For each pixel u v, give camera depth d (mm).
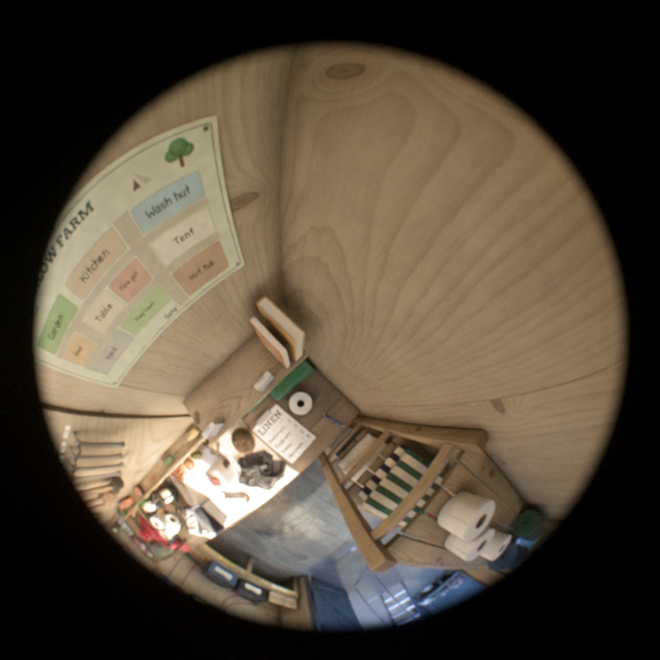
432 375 307
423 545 184
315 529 1198
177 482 556
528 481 182
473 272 141
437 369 286
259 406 882
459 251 139
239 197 201
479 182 75
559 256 52
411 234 167
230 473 649
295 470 784
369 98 58
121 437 209
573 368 69
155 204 101
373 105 65
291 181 213
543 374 114
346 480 548
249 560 736
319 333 590
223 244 249
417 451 613
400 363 364
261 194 226
